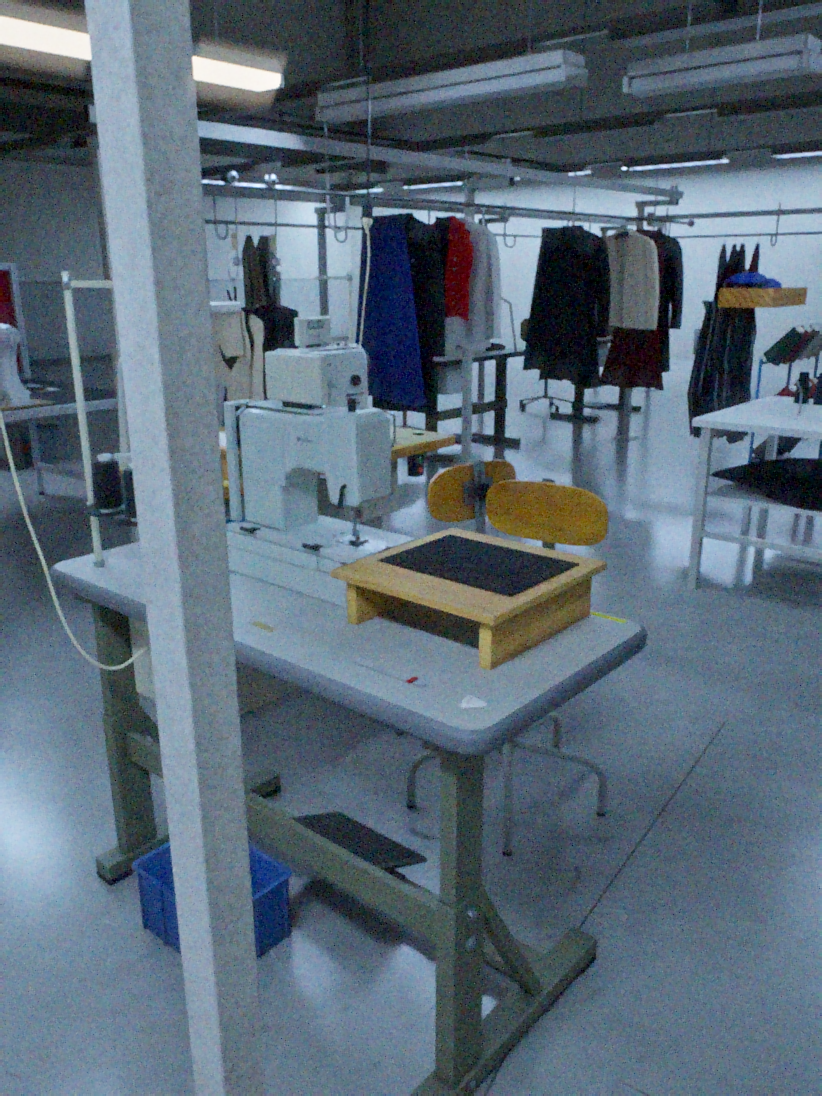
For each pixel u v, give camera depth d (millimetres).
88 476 1897
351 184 16780
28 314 13788
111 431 8230
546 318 5893
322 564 1725
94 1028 1722
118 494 1855
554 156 15199
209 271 16135
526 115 15361
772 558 4506
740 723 2868
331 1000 1785
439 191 16892
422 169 17029
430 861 2204
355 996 1795
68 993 1806
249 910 812
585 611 1647
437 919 1451
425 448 3379
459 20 15777
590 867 2179
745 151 12147
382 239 4454
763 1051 1663
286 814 2308
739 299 4883
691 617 3746
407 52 16638
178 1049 1674
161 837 2214
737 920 1999
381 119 17384
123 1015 1752
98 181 3691
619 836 2298
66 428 8403
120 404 2929
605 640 1551
